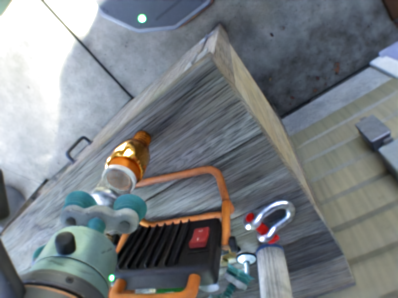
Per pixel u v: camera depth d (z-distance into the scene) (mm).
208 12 986
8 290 84
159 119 347
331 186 740
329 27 972
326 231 465
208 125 347
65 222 193
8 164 1616
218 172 378
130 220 199
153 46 1086
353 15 930
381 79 933
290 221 427
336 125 932
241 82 537
